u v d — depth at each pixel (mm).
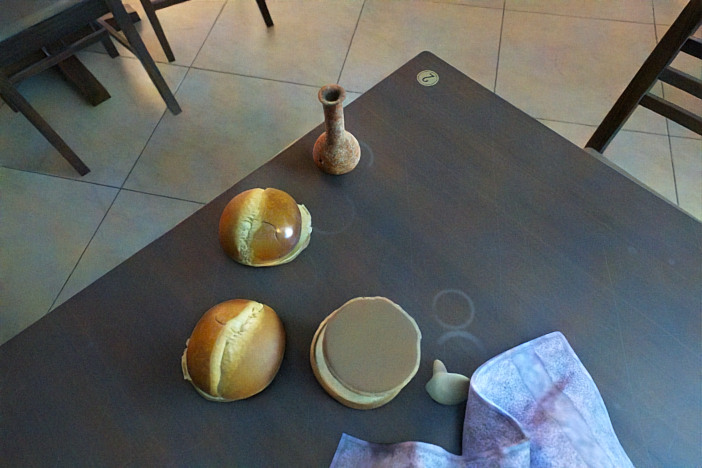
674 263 550
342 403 446
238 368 449
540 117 1657
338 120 545
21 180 1560
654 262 551
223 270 556
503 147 642
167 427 471
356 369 440
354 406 440
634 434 461
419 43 1866
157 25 1697
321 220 589
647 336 508
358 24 1931
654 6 1939
